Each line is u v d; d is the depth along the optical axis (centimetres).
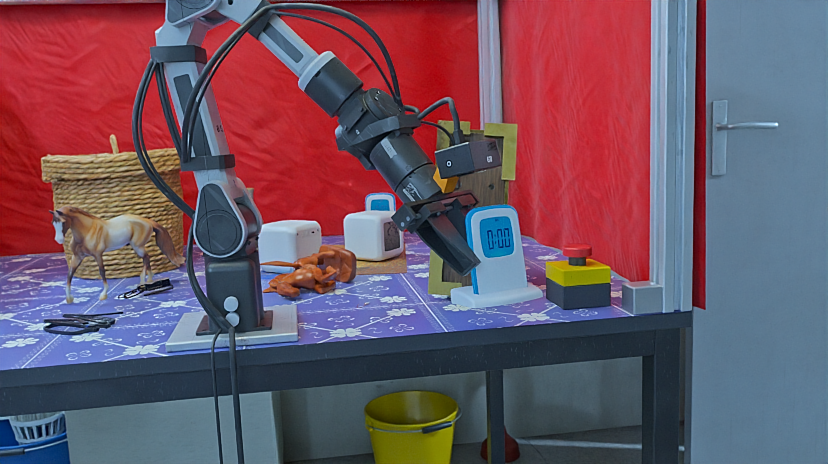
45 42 161.7
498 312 98.1
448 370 91.5
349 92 86.7
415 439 207.9
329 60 86.9
